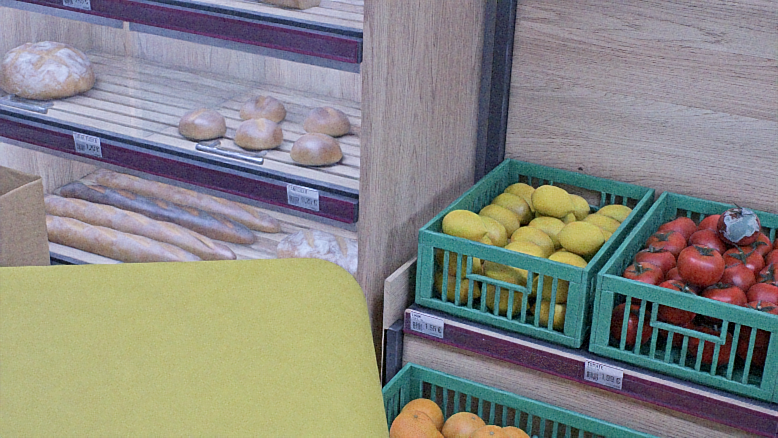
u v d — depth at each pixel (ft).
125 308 3.636
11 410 3.104
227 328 3.531
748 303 5.752
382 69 6.011
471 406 6.465
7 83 7.494
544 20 6.939
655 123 6.845
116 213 7.953
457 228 6.355
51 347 3.410
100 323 3.546
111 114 7.349
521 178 7.396
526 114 7.217
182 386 3.226
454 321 6.361
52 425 3.043
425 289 6.408
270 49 6.179
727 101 6.598
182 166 6.723
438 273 6.458
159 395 3.183
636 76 6.796
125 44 8.552
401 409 6.539
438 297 6.553
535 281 6.185
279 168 6.599
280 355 3.389
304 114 7.506
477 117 7.420
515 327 6.219
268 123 6.859
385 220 6.470
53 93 7.469
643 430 5.995
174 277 3.839
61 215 8.156
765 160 6.617
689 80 6.657
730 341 5.814
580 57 6.916
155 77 8.107
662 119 6.816
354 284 3.979
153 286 3.777
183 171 6.733
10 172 7.328
